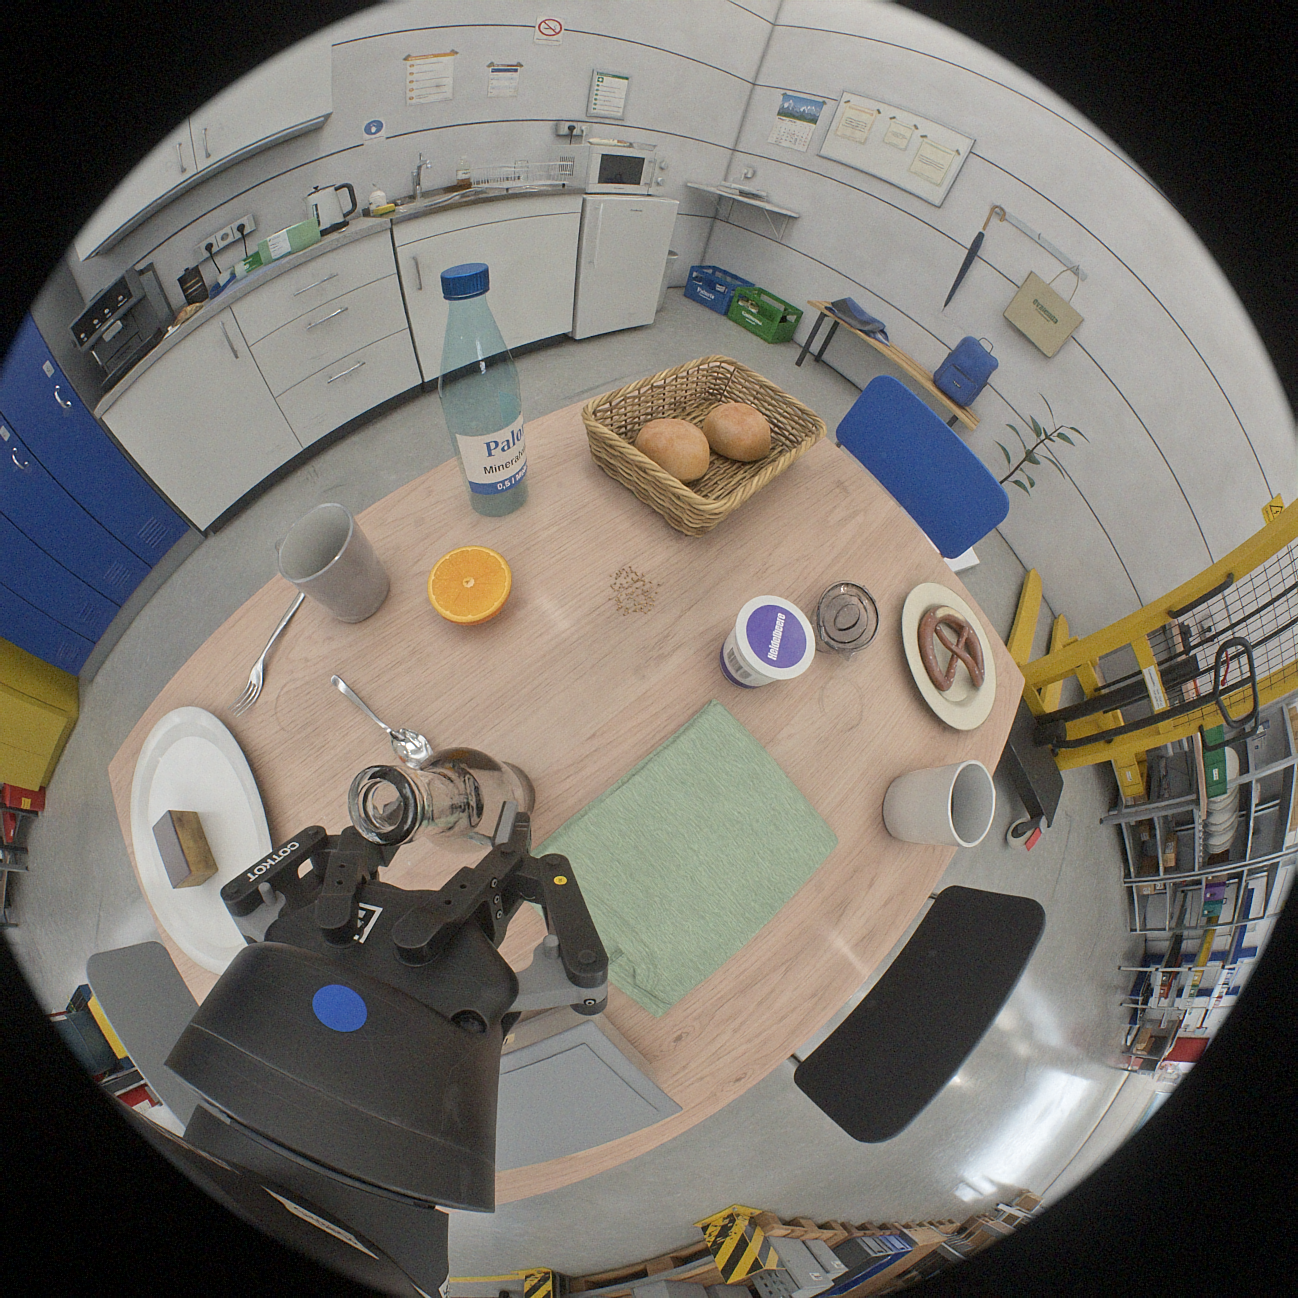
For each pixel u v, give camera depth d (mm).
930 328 1358
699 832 297
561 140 799
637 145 779
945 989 289
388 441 1315
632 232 1178
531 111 562
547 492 405
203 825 214
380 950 74
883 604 423
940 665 402
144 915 431
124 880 440
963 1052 182
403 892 101
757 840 301
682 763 317
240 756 242
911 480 683
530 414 1447
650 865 284
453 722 311
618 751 323
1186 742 547
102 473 375
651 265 1423
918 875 313
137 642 808
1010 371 1137
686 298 2161
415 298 957
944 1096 587
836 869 309
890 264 1229
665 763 313
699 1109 200
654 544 399
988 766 371
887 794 334
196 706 256
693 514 357
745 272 1946
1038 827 946
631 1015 241
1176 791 826
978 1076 608
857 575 431
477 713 317
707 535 414
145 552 746
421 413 1391
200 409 619
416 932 78
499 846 136
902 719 373
